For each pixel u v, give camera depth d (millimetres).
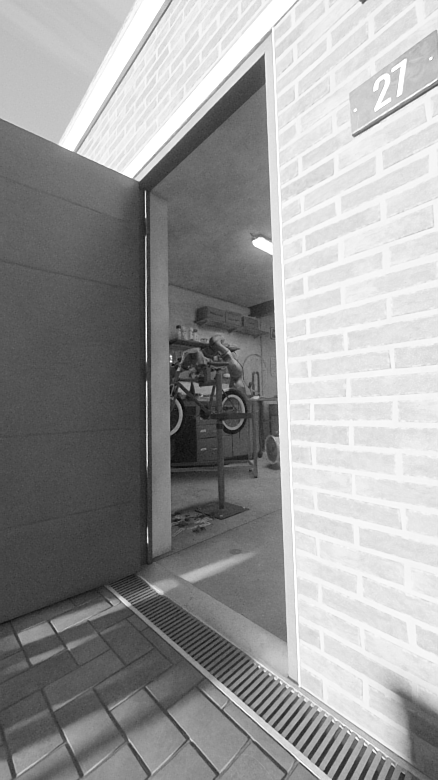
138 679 933
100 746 750
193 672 952
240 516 2283
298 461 924
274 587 1386
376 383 777
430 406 693
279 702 850
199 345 4693
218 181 2478
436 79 697
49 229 1387
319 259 901
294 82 988
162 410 1794
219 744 748
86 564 1379
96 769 703
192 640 1084
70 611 1255
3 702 870
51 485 1317
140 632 1132
